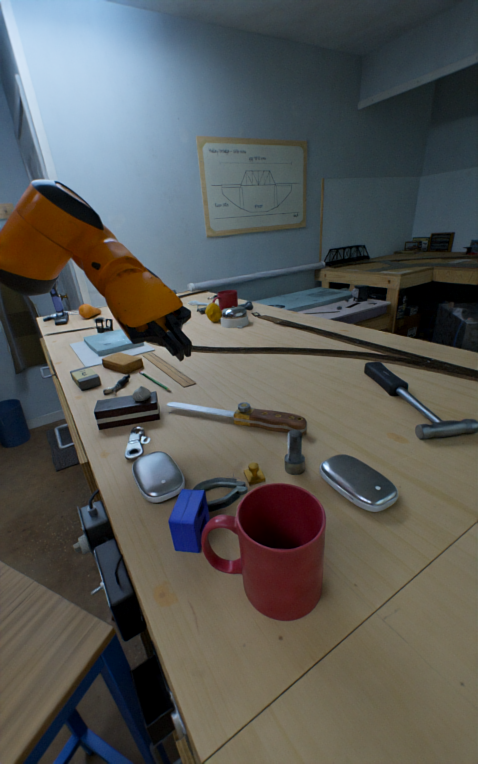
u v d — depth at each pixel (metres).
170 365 0.930
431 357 0.837
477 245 2.563
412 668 0.272
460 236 2.684
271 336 1.102
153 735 0.456
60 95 1.468
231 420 0.645
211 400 0.727
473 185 2.514
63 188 0.514
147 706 0.504
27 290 0.533
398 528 0.394
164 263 1.952
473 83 2.358
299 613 0.308
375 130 2.406
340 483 0.439
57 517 1.884
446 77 2.476
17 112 1.747
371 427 0.584
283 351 0.949
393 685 0.263
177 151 1.785
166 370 0.899
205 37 1.674
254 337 1.107
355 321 2.004
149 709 0.500
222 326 1.258
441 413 0.606
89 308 1.559
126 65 1.551
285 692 0.265
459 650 0.281
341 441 0.555
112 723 1.065
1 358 2.541
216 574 0.360
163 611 0.330
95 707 1.105
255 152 2.000
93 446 0.603
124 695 0.514
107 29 1.474
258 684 0.271
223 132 1.873
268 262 2.320
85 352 1.098
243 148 1.955
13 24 1.320
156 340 0.517
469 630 0.293
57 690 0.409
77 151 1.566
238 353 0.978
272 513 0.356
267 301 2.251
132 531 0.422
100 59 1.496
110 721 1.070
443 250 2.778
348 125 2.275
